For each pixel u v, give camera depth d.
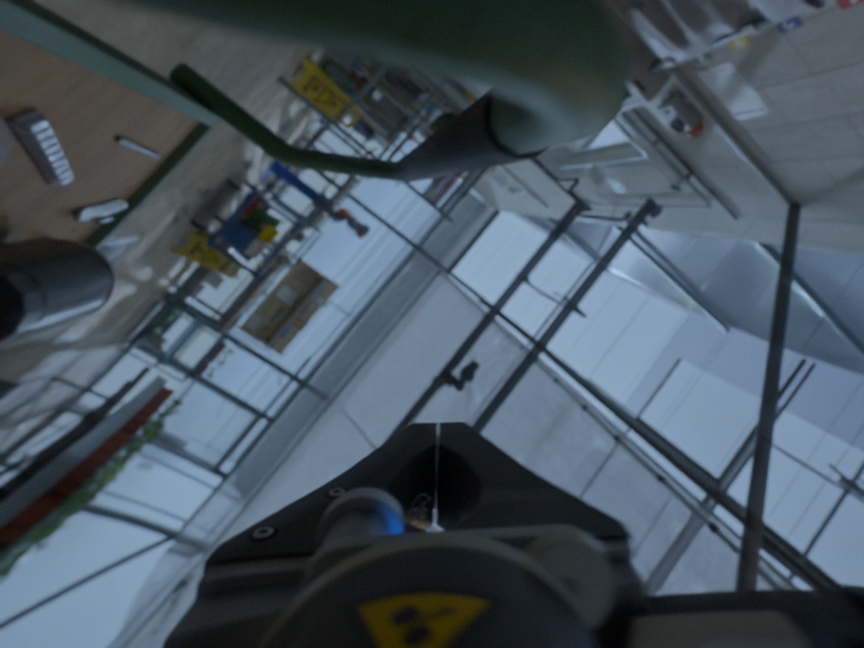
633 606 0.100
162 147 0.578
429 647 0.058
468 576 0.072
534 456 3.179
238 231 5.198
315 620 0.068
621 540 0.111
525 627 0.065
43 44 0.315
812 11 1.617
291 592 0.094
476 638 0.060
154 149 0.563
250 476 8.156
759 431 1.901
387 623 0.062
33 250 0.444
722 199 3.070
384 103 5.470
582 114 0.112
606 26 0.097
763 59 1.919
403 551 0.077
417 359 6.276
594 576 0.087
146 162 0.572
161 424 5.937
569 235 7.347
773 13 1.527
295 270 7.976
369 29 0.077
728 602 0.104
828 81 1.805
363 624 0.063
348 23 0.076
